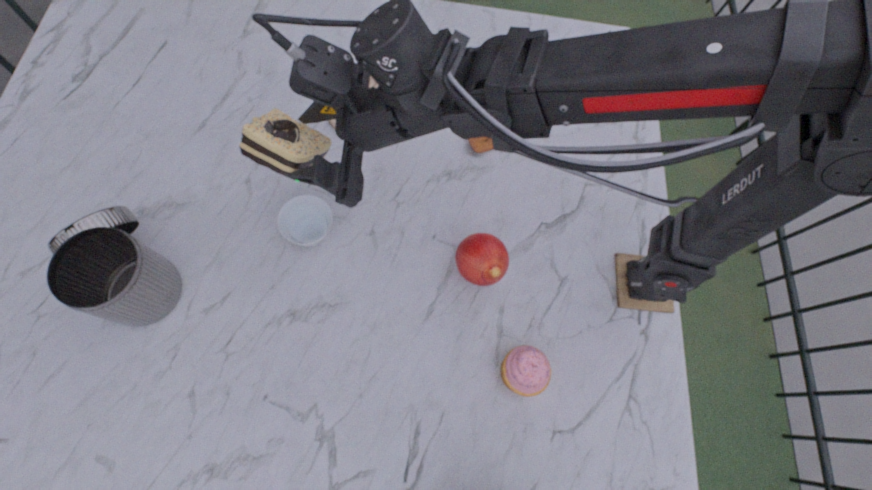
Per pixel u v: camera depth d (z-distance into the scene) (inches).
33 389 20.73
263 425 21.14
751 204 14.71
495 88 13.14
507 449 21.77
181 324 22.39
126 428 20.54
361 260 24.43
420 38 13.72
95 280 21.60
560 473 21.61
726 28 11.02
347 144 17.98
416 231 25.33
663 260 19.62
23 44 68.11
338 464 20.86
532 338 23.81
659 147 12.60
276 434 21.06
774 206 14.42
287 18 13.49
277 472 20.51
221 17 29.36
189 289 23.03
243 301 23.07
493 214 26.15
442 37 14.24
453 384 22.61
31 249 22.97
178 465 20.23
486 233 23.26
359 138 17.25
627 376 23.56
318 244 24.52
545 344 23.76
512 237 25.75
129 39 28.09
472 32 30.89
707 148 11.42
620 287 24.93
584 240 26.11
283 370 22.09
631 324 24.59
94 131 25.64
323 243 24.57
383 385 22.28
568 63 12.75
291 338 22.66
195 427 20.84
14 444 19.88
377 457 21.12
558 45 13.26
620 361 23.81
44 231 23.36
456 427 21.91
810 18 10.02
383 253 24.69
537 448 21.92
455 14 31.33
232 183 25.31
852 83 9.85
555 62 12.98
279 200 25.21
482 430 21.97
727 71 10.62
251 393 21.58
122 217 21.24
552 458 21.82
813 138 11.89
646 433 22.64
